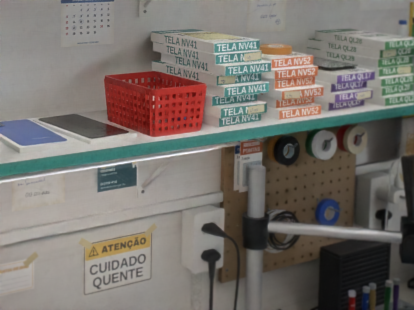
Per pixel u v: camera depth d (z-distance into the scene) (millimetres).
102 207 1513
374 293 1641
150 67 1533
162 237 1591
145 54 1524
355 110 1500
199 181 1622
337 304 1686
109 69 1488
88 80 1468
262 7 1654
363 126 1844
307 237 1770
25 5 1389
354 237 1573
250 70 1357
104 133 1276
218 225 1602
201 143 1306
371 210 1823
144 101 1292
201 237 1583
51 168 1173
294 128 1406
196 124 1336
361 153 1851
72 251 1490
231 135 1336
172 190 1590
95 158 1208
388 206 1850
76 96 1459
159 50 1478
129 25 1499
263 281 1740
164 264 1600
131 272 1559
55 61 1430
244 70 1351
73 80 1452
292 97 1414
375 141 1870
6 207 1412
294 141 1653
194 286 1629
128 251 1550
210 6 1588
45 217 1454
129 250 1551
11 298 1437
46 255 1463
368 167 1847
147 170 1549
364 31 1681
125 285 1555
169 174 1583
